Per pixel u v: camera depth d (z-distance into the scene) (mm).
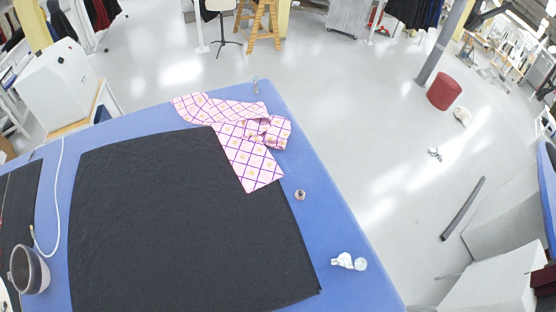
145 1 4259
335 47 2716
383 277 269
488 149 1729
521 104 3139
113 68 2078
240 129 441
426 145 1672
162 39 2583
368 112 1879
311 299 249
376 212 1235
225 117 466
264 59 2308
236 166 384
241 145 416
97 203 289
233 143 417
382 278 268
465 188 1362
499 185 1374
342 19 2823
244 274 263
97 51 2409
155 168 363
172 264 254
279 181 383
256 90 530
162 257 258
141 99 1739
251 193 356
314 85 2062
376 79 2293
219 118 463
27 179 262
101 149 366
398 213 1229
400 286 888
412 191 1347
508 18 6325
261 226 319
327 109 1846
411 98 2141
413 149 1625
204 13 2327
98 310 158
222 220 318
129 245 256
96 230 255
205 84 1936
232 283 250
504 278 308
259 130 434
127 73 2010
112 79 1928
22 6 641
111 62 2174
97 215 274
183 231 295
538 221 418
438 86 1965
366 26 3615
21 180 251
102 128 418
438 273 905
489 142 1818
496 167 1543
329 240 317
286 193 371
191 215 316
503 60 2673
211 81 1972
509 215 653
